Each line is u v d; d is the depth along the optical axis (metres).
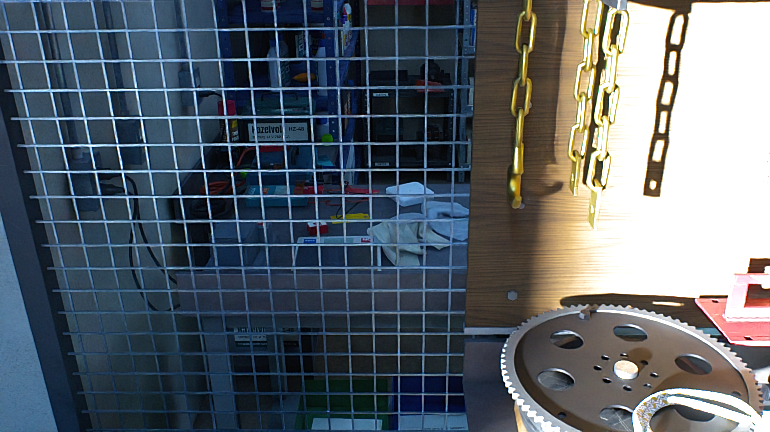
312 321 1.491
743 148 1.105
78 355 1.594
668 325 1.118
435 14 4.523
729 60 1.049
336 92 2.875
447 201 1.952
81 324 1.610
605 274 1.203
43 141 1.442
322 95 2.920
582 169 1.125
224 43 2.790
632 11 1.023
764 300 1.190
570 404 0.948
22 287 1.350
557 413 0.932
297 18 2.748
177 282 1.419
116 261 1.808
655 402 0.933
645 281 1.207
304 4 1.145
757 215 1.152
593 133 1.100
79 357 1.599
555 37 1.041
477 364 1.286
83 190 1.553
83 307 1.620
